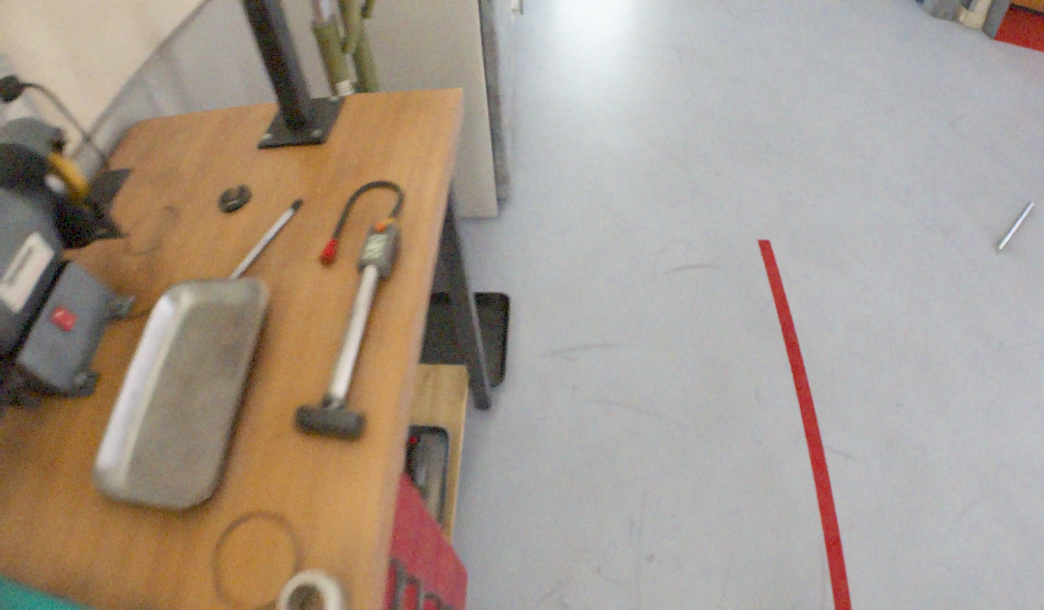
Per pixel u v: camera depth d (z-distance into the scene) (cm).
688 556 124.6
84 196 53.4
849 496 129.1
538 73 248.6
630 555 125.9
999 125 225.0
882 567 117.1
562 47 262.8
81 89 72.0
